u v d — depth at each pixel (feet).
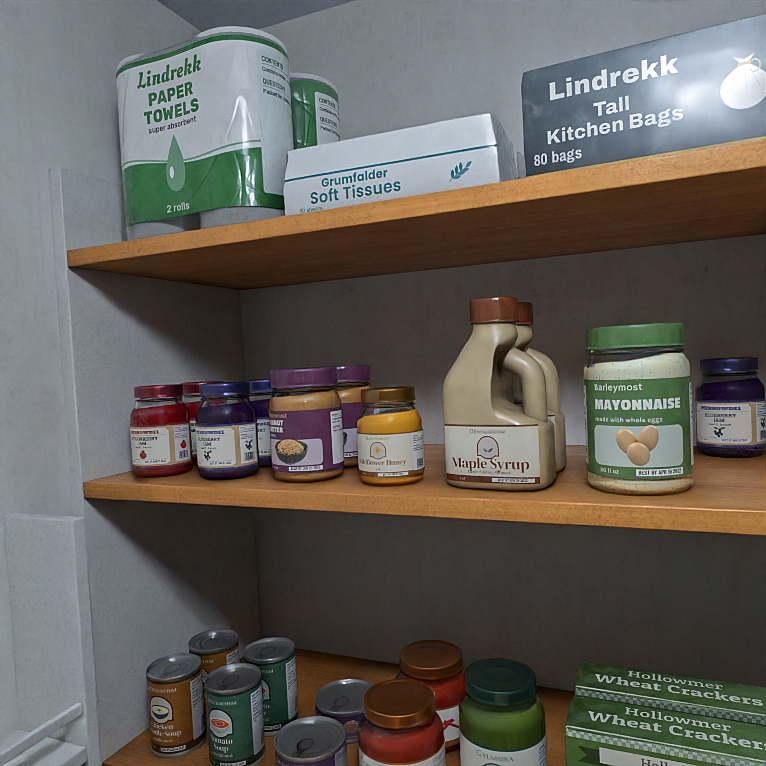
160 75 2.405
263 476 2.454
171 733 2.583
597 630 2.895
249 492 2.217
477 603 3.113
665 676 2.215
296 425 2.253
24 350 2.396
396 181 2.051
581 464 2.374
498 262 2.959
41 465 2.448
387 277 3.201
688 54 1.699
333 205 2.137
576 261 2.838
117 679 2.674
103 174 2.766
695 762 1.797
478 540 3.092
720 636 2.696
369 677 3.164
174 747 2.587
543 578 2.978
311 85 2.686
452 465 2.049
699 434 2.438
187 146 2.369
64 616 2.200
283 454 2.277
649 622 2.805
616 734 1.895
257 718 2.522
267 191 2.332
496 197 1.820
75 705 2.169
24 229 2.410
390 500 2.006
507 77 2.911
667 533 2.755
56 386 2.519
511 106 2.911
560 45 2.812
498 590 3.067
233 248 2.284
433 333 3.122
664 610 2.777
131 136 2.474
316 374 2.272
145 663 2.820
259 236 2.141
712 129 1.686
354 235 2.157
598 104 1.802
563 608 2.949
